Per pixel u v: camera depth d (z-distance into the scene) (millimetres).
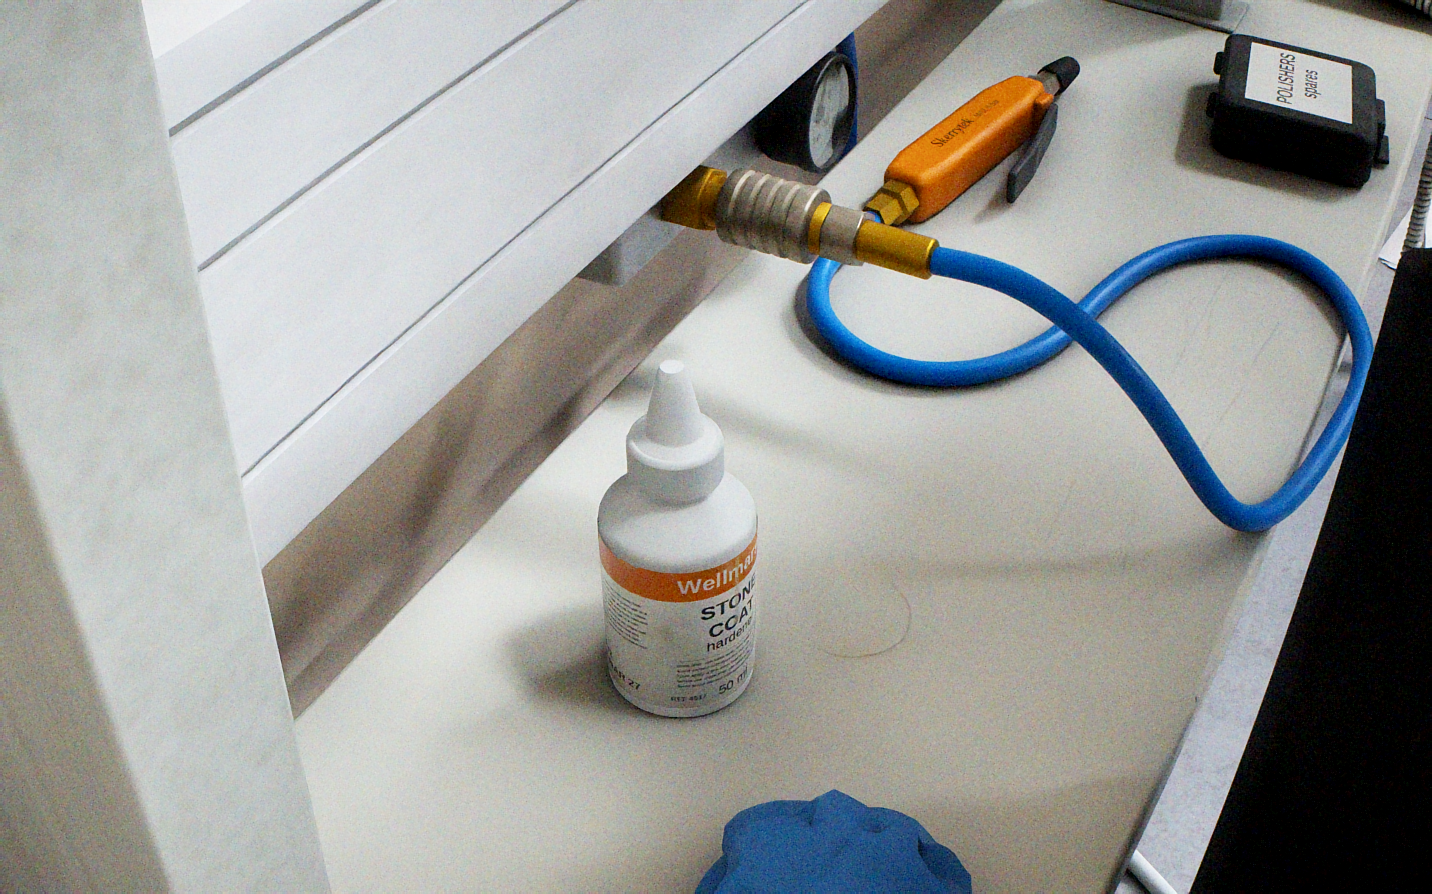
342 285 303
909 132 581
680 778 395
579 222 364
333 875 392
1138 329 485
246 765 219
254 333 289
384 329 321
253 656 208
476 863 388
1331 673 306
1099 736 384
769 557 439
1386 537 273
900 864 320
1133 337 483
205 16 247
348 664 437
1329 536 303
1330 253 504
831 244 406
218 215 267
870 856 322
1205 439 448
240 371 290
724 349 502
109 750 193
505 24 308
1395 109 569
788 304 514
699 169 422
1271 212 523
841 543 439
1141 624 405
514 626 436
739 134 451
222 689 205
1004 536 432
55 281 147
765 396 484
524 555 453
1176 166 549
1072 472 445
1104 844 364
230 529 191
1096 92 591
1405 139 552
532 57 321
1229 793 376
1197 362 471
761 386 488
